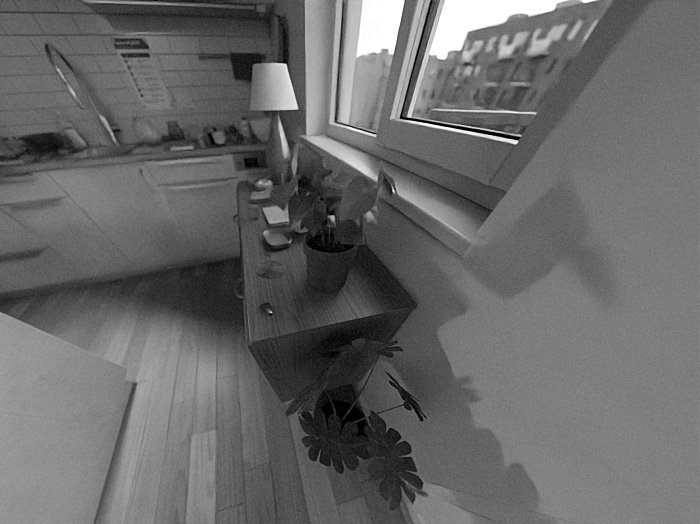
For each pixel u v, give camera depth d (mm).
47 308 1520
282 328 399
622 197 164
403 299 452
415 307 446
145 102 1239
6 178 999
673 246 146
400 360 596
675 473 166
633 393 181
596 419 210
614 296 181
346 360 632
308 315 421
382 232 536
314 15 662
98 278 1696
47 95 1107
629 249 167
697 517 159
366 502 803
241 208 789
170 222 1446
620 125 156
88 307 1523
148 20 1007
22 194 1087
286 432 974
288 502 804
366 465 885
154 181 1221
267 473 867
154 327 1391
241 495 817
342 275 427
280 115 1381
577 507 241
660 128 140
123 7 906
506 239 259
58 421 702
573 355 219
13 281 1451
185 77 1202
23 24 918
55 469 659
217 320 1430
